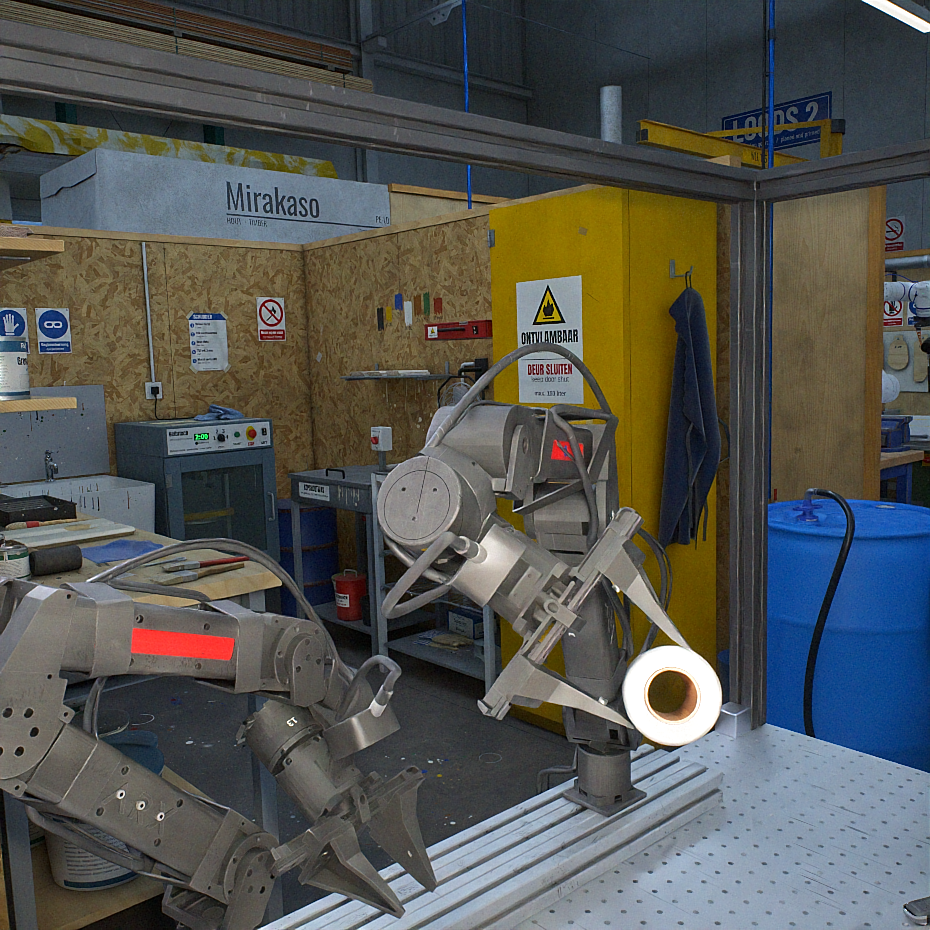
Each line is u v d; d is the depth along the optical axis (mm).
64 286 4322
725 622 3369
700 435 3028
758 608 1345
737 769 1224
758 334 1283
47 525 2772
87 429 4434
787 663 2466
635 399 2962
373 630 4120
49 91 675
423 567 531
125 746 2242
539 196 3820
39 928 1908
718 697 540
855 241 3554
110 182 5652
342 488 4195
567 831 1000
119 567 683
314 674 777
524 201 3885
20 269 4188
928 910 886
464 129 914
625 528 633
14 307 4181
